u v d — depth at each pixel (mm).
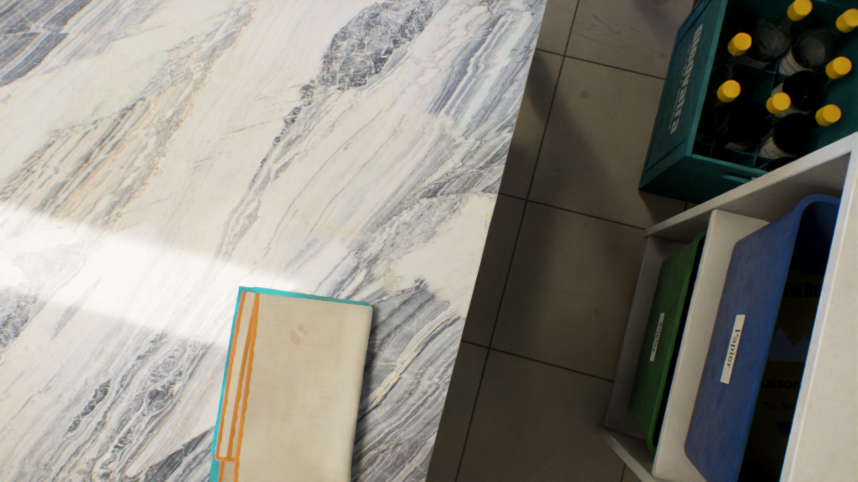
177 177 687
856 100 1148
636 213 1429
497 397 1407
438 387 659
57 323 678
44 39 705
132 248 682
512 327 1418
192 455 662
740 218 993
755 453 951
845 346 593
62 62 702
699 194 1331
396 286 669
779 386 957
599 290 1418
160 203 685
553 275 1424
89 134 694
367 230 675
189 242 680
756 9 1277
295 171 683
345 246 674
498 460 1396
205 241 680
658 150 1336
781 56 1324
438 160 678
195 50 697
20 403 673
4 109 700
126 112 694
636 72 1455
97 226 685
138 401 669
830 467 585
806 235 891
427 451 654
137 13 703
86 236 685
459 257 669
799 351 960
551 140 1449
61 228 687
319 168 682
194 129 690
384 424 658
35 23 706
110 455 665
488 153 677
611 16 1468
